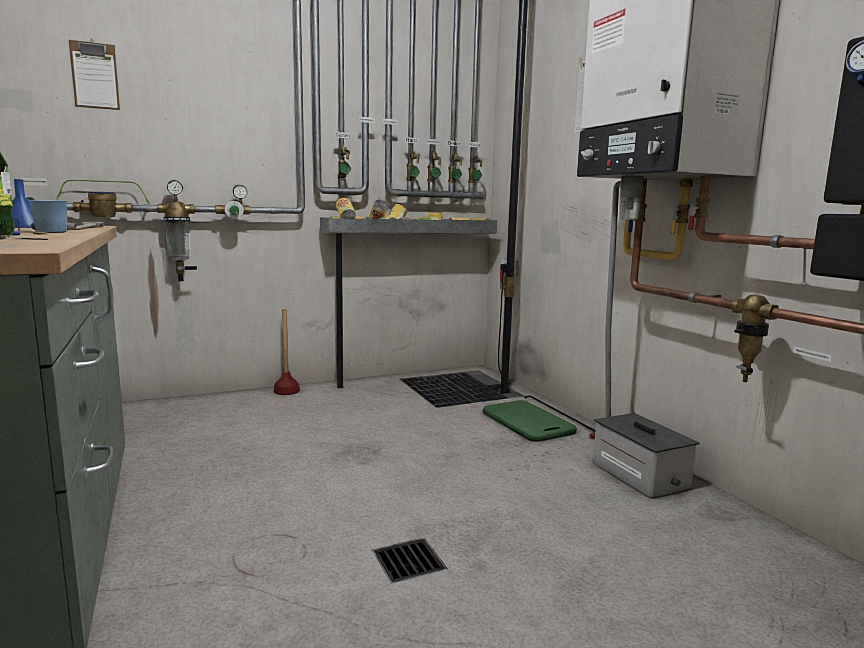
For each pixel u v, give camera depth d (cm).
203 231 271.4
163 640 124.8
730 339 192.0
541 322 291.5
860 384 156.0
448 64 303.9
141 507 178.6
